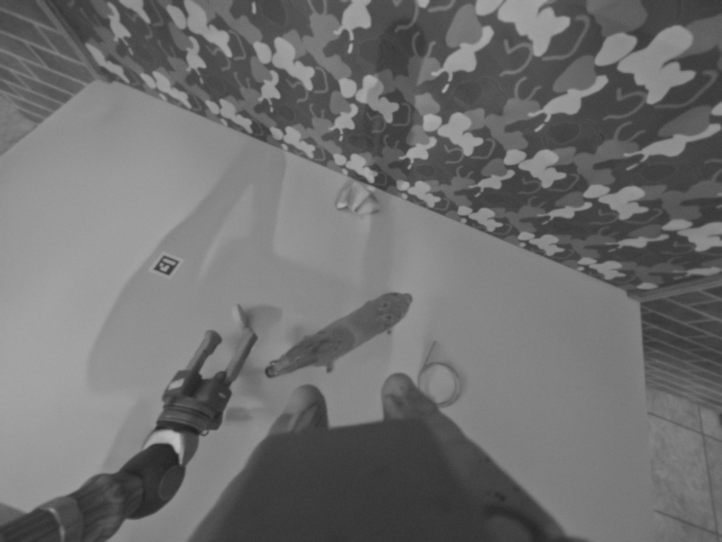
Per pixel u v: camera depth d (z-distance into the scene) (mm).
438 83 420
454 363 559
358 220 644
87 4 513
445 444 91
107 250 528
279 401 484
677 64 314
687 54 304
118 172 589
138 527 397
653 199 463
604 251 605
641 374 619
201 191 605
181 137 646
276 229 601
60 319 474
